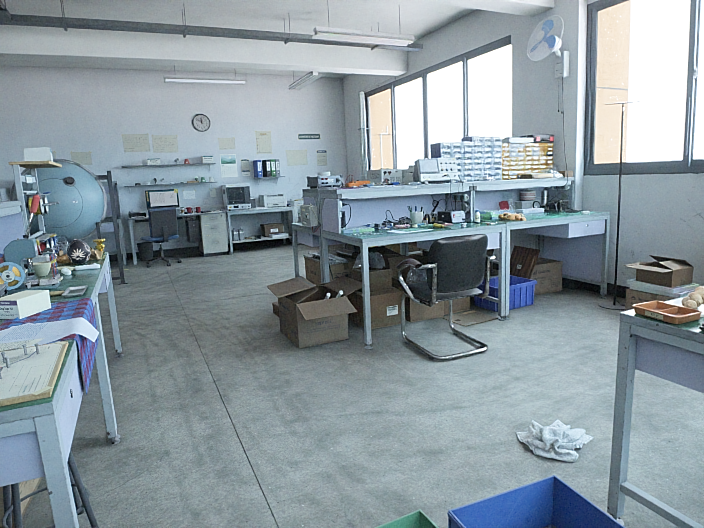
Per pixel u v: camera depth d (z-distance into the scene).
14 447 1.023
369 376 2.982
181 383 2.996
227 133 8.771
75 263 2.882
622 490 1.579
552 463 1.999
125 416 2.586
